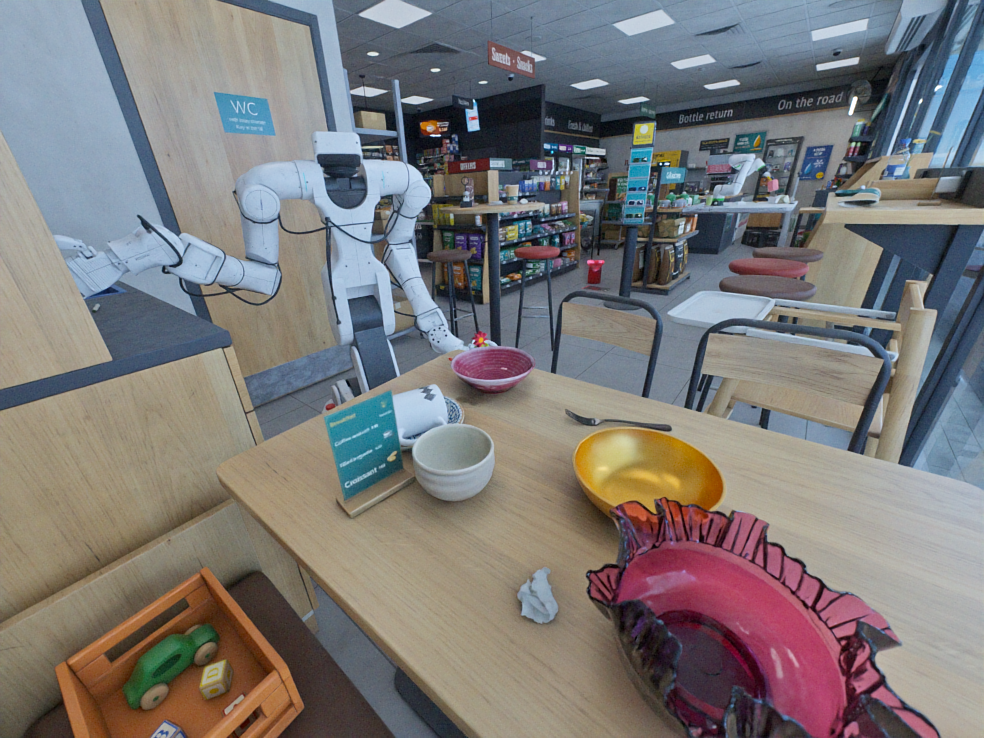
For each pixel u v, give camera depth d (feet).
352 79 20.877
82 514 2.180
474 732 1.118
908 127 12.093
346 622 3.828
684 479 1.900
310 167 3.469
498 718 1.137
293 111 7.113
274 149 7.018
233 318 7.148
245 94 6.495
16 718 1.963
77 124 5.161
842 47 19.811
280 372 8.066
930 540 1.615
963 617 1.336
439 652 1.307
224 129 6.385
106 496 2.243
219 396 2.581
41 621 1.948
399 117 8.881
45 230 1.831
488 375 3.101
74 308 1.964
